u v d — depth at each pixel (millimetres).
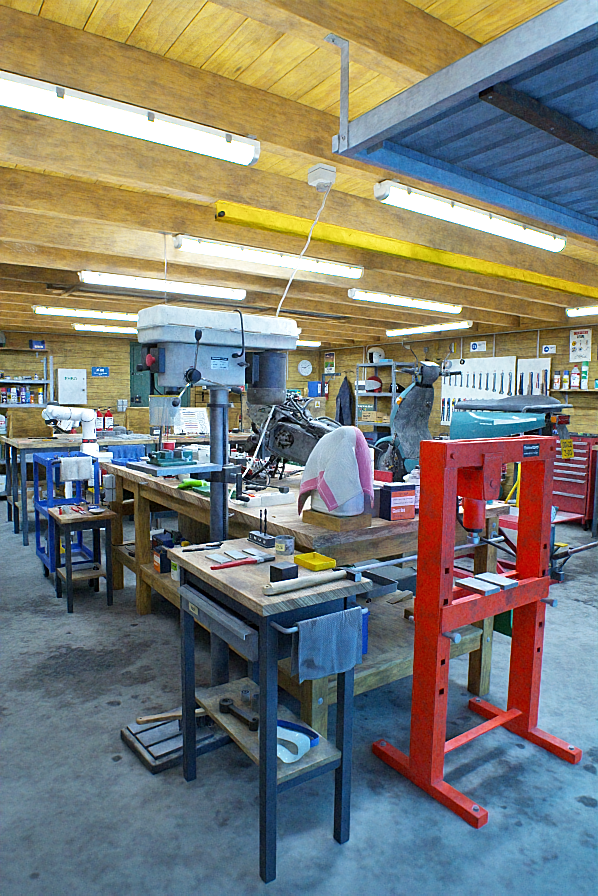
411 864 1549
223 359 2086
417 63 1452
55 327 7195
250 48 1637
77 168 2122
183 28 1541
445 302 5065
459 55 1538
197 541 3797
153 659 2806
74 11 1458
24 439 5295
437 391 7734
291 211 2671
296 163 2486
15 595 3657
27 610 3406
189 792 1842
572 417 6160
